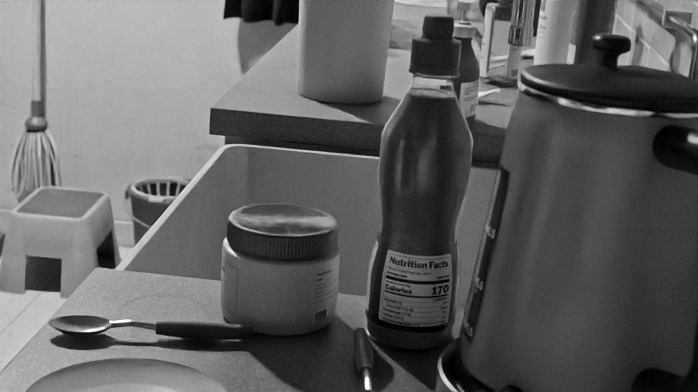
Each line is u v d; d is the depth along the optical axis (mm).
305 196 1528
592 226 650
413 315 810
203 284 915
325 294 833
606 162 643
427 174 782
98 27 3475
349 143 1535
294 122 1534
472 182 1505
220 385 704
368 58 1617
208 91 3499
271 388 747
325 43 1604
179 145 3555
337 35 1596
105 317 836
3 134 3598
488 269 702
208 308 868
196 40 3459
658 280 657
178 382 716
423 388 764
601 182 645
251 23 3429
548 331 667
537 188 665
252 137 1545
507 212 686
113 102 3536
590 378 664
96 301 864
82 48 3498
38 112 3499
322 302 833
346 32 1594
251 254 814
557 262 660
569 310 661
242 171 1527
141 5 3445
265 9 3372
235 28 3438
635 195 644
